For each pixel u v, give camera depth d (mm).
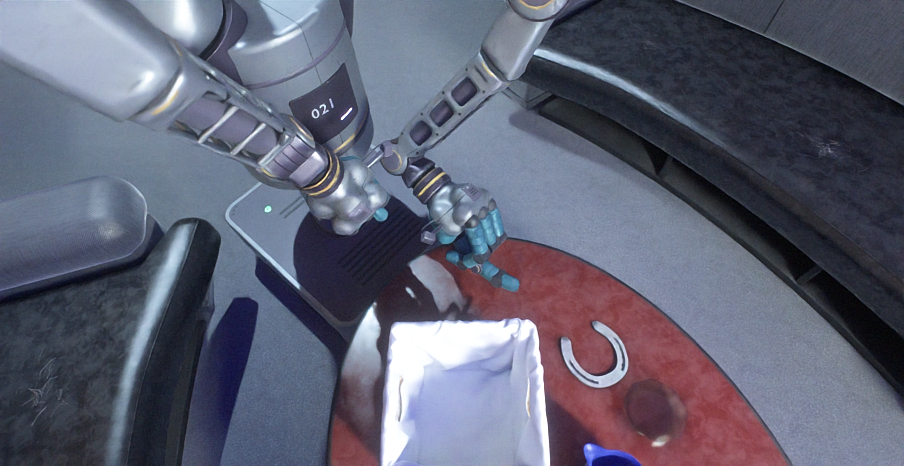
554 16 743
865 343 1465
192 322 1327
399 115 2163
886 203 1264
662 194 1847
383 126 2133
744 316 1575
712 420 936
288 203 1591
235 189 1999
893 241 1204
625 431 935
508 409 951
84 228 1222
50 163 2147
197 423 1509
